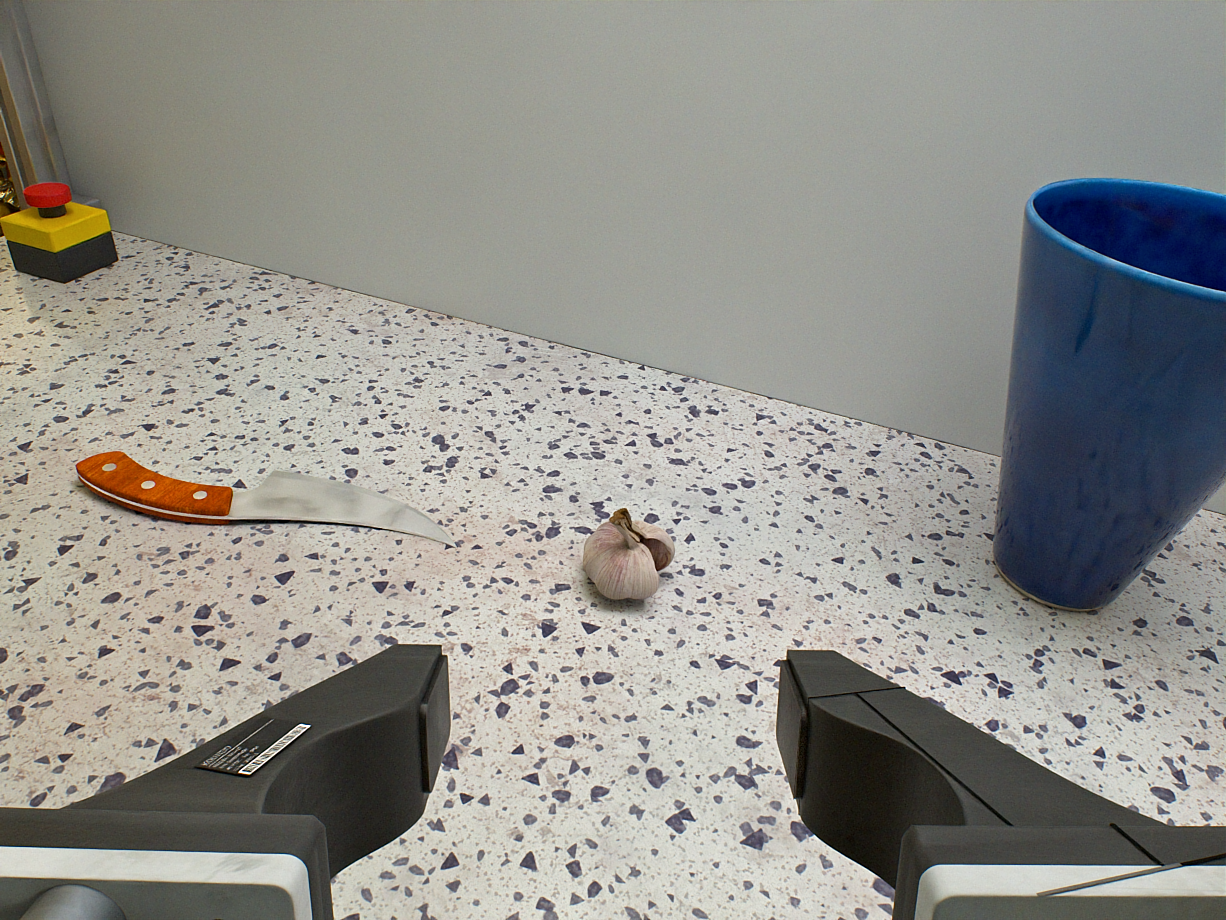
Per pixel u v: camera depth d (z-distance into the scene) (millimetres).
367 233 859
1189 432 462
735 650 537
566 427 724
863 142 646
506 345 830
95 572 557
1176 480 487
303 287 904
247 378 755
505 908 401
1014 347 530
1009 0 569
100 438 673
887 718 132
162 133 895
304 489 627
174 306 854
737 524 635
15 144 935
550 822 437
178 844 86
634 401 763
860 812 132
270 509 606
